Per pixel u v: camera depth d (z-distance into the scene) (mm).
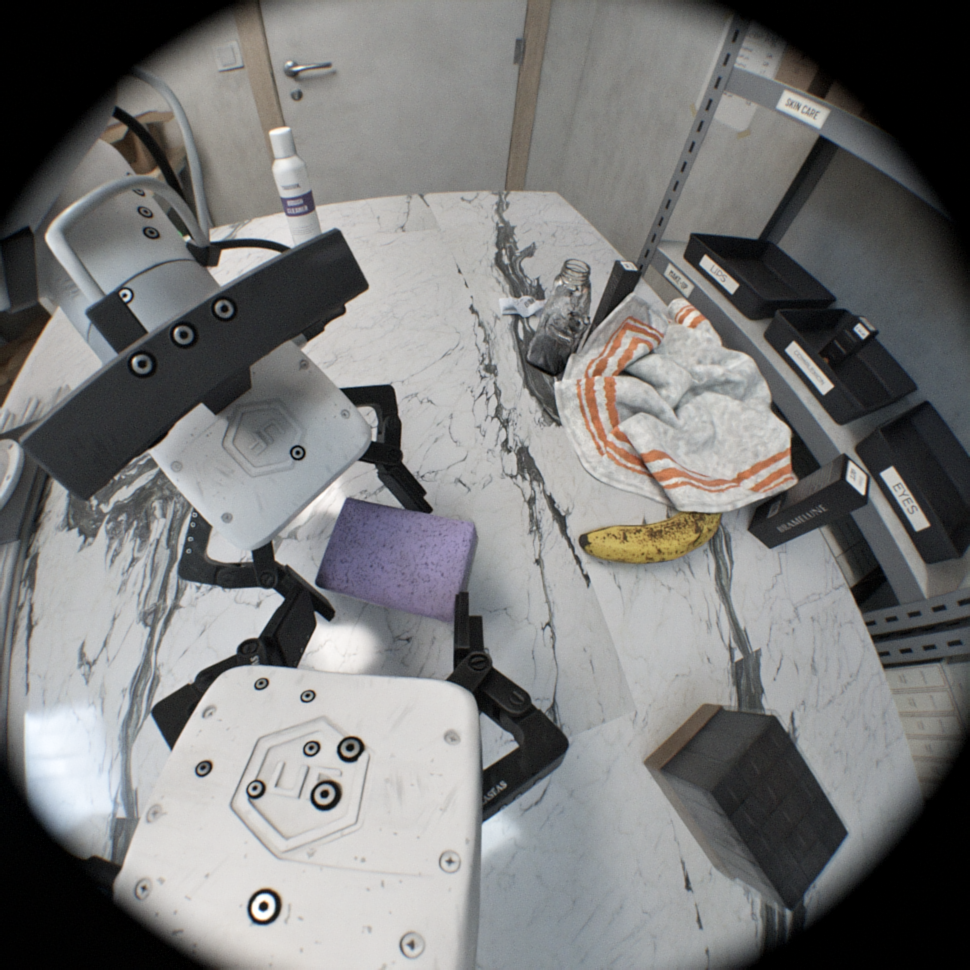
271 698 103
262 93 784
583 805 225
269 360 165
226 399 146
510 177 1335
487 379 406
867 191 446
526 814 221
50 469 69
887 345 533
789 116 302
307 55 737
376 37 751
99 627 248
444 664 269
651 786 232
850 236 521
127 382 80
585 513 337
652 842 211
